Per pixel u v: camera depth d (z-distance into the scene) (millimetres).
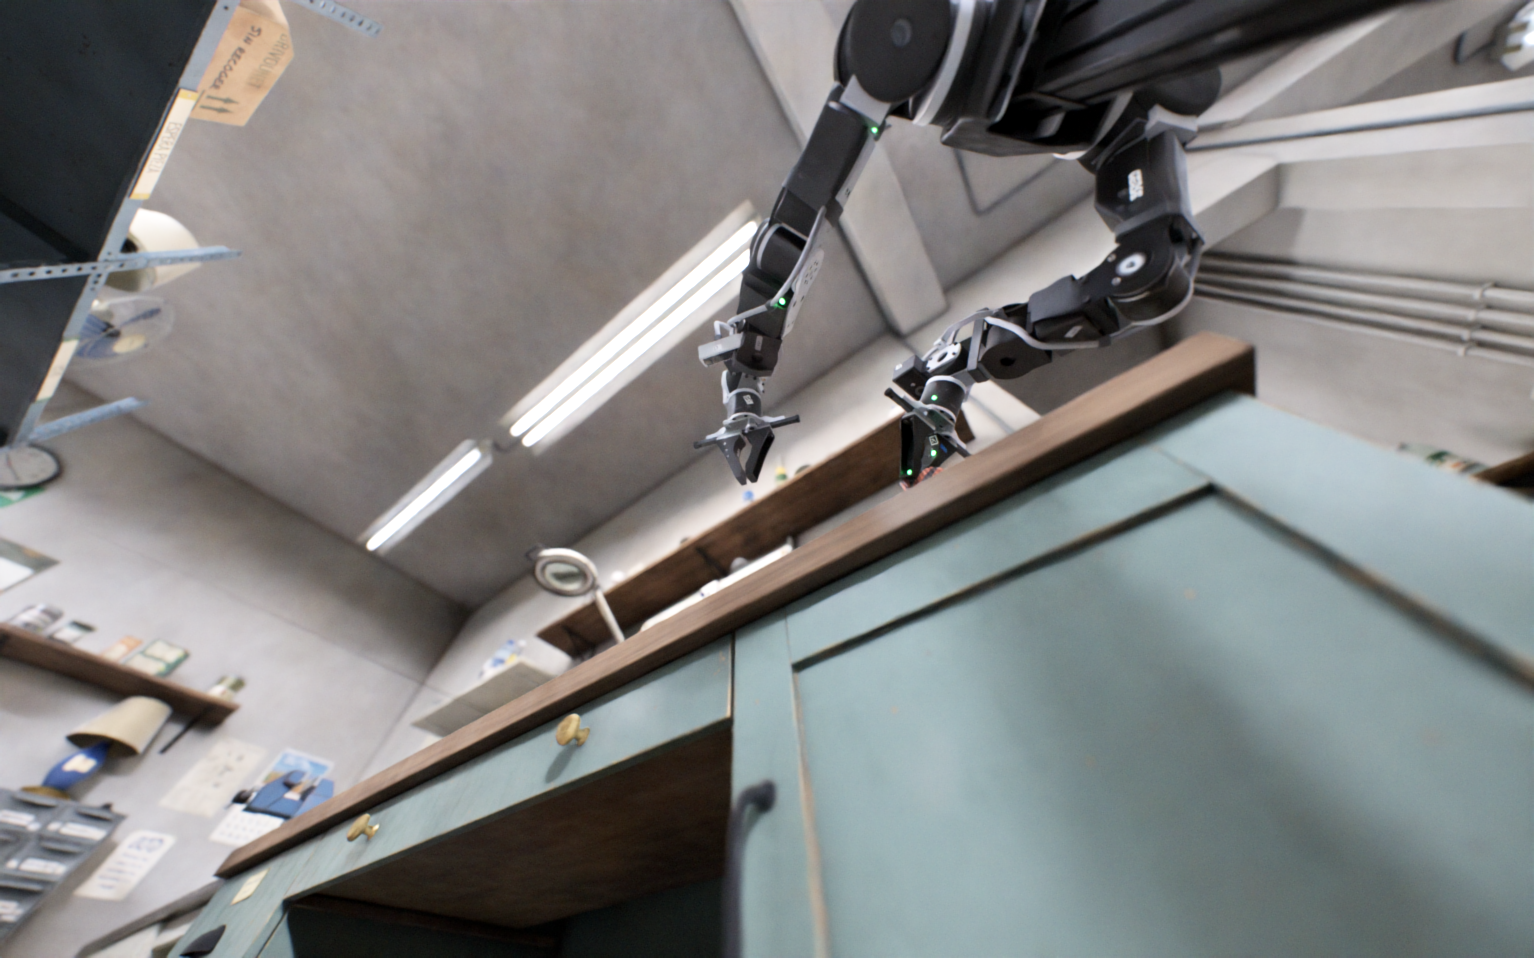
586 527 3010
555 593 1376
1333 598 220
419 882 699
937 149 1843
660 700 468
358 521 2918
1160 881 193
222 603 2368
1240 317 1862
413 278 2070
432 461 2663
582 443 2621
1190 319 2114
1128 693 243
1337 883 167
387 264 2033
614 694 527
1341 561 225
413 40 1607
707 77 1690
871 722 320
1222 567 256
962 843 242
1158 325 2310
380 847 616
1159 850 199
